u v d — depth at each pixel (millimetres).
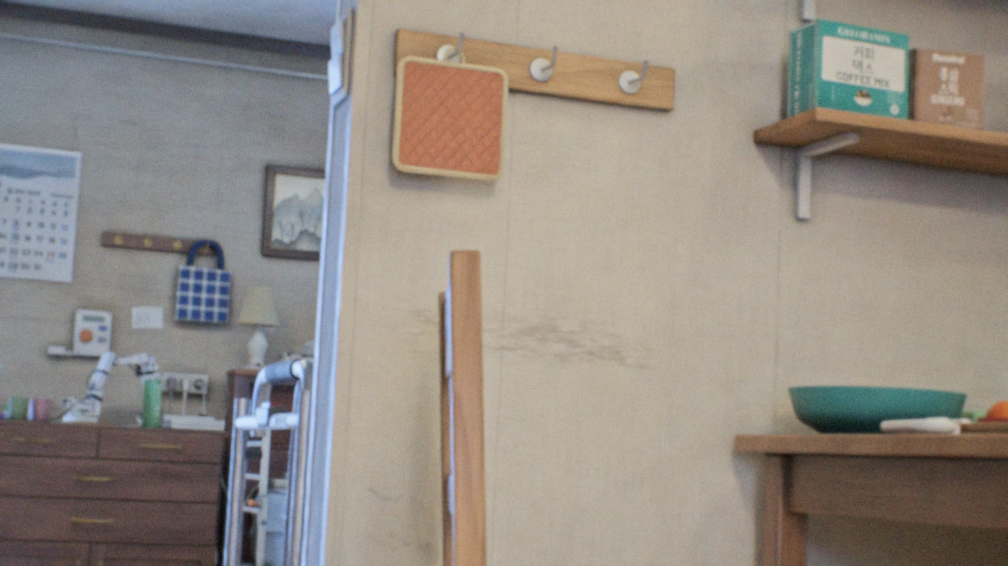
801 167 2221
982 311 2319
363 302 1998
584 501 2076
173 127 6060
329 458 1966
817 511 1991
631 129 2150
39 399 5384
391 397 1999
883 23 2306
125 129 5997
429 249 2034
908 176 2297
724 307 2173
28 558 5296
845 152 2245
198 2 5742
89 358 5873
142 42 6049
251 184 6144
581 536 2070
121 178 5974
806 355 2211
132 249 5964
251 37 6161
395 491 1989
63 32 5950
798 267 2219
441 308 1851
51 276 5848
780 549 2051
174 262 6014
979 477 1689
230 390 5896
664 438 2124
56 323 5844
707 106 2193
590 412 2090
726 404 2161
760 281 2196
